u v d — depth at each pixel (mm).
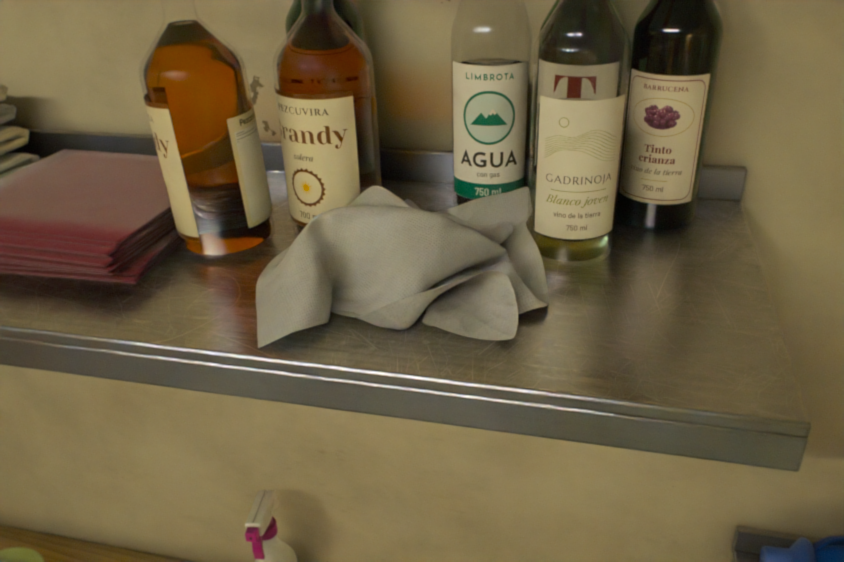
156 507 1261
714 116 749
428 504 1105
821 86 713
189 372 561
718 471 954
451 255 582
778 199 773
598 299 600
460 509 1095
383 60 802
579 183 608
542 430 509
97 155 841
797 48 703
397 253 581
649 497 1001
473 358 531
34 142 946
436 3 760
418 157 832
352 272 619
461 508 1093
